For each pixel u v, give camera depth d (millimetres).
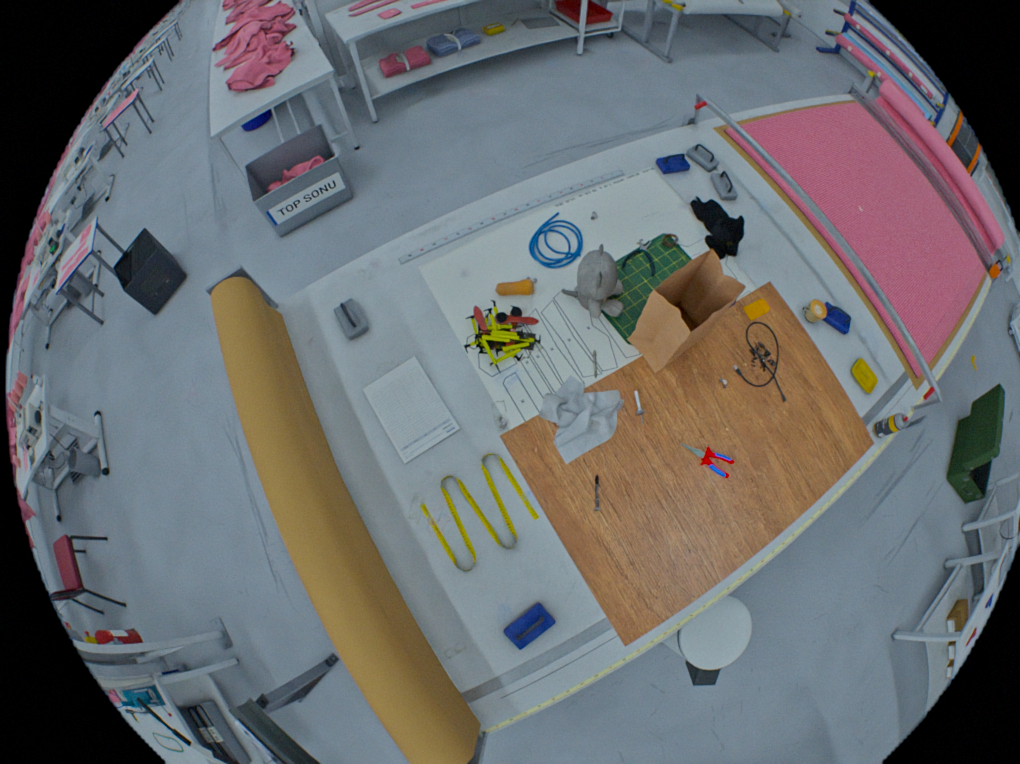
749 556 1318
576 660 1231
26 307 1883
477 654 1238
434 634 1256
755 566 1307
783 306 1597
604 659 1230
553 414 1445
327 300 1603
